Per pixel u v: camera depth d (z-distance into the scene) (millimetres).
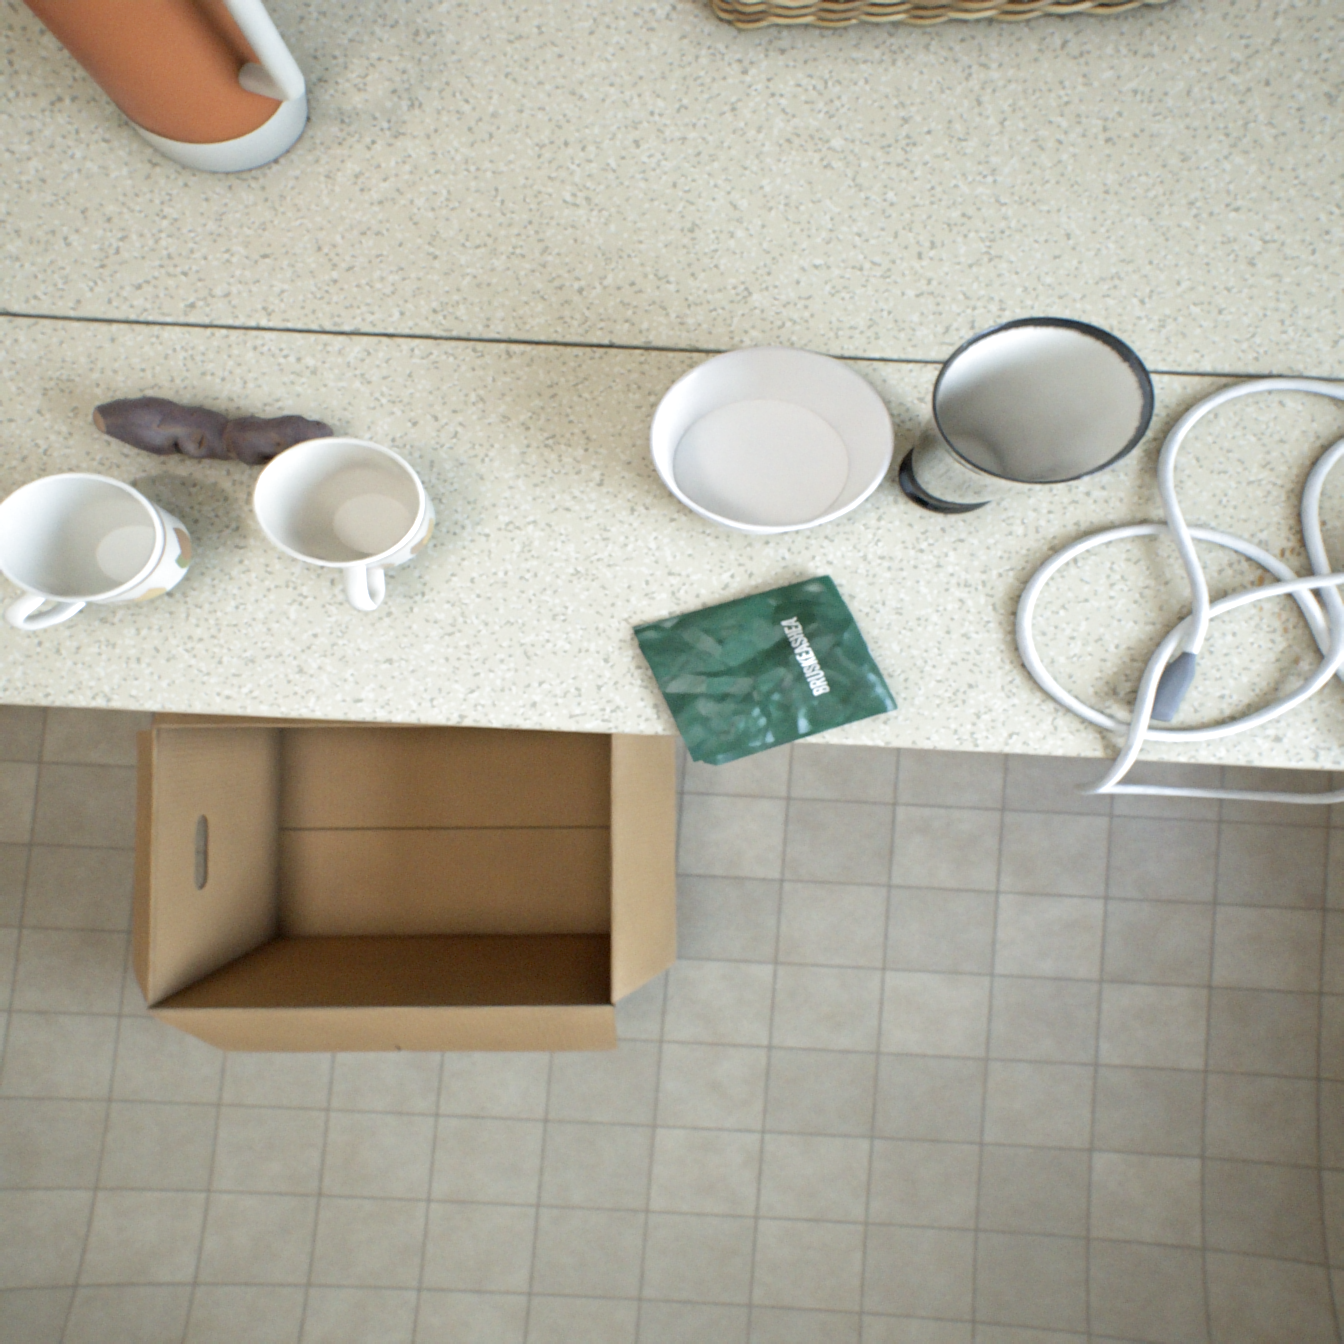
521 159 615
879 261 612
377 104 616
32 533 564
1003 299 611
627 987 1035
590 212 613
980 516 606
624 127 615
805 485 598
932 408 459
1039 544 606
